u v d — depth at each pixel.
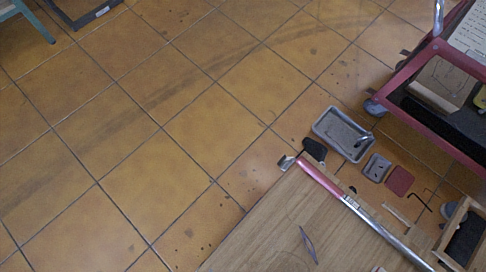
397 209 1.002
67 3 1.387
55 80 1.198
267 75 1.232
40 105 1.147
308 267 0.491
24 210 0.974
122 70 1.227
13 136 1.088
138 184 1.020
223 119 1.137
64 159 1.053
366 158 1.080
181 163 1.056
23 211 0.972
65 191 1.004
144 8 1.384
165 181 1.026
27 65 1.228
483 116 0.982
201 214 0.980
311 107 1.169
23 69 1.219
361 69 1.256
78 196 0.998
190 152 1.075
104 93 1.177
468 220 0.962
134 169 1.043
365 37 1.335
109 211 0.978
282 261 0.495
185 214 0.979
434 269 0.494
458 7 0.963
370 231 0.519
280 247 0.504
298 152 1.088
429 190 1.030
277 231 0.515
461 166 1.074
